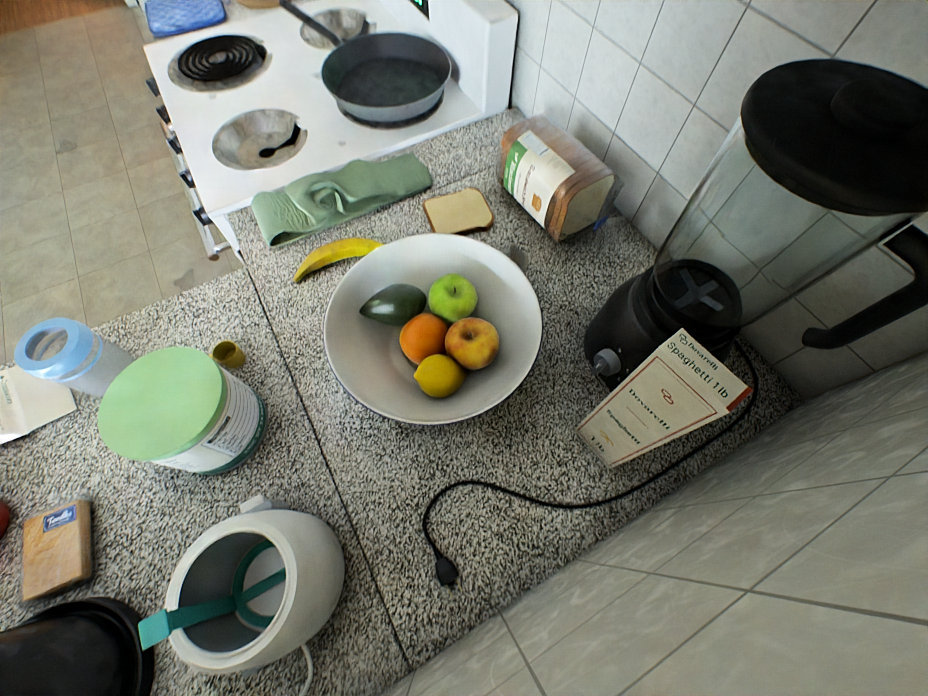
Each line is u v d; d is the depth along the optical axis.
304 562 0.377
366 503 0.511
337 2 1.038
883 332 0.450
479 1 0.725
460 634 0.451
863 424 0.321
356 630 0.452
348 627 0.453
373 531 0.497
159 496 0.514
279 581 0.439
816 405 0.495
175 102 0.856
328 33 0.857
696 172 0.562
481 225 0.698
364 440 0.546
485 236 0.704
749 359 0.601
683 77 0.519
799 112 0.265
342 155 0.786
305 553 0.385
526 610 0.393
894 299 0.286
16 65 2.454
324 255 0.652
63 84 2.372
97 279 1.761
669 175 0.603
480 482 0.518
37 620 0.408
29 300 1.712
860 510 0.200
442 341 0.545
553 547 0.490
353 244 0.659
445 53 0.842
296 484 0.521
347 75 0.874
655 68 0.547
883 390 0.380
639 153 0.633
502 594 0.468
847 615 0.139
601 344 0.531
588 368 0.594
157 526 0.498
